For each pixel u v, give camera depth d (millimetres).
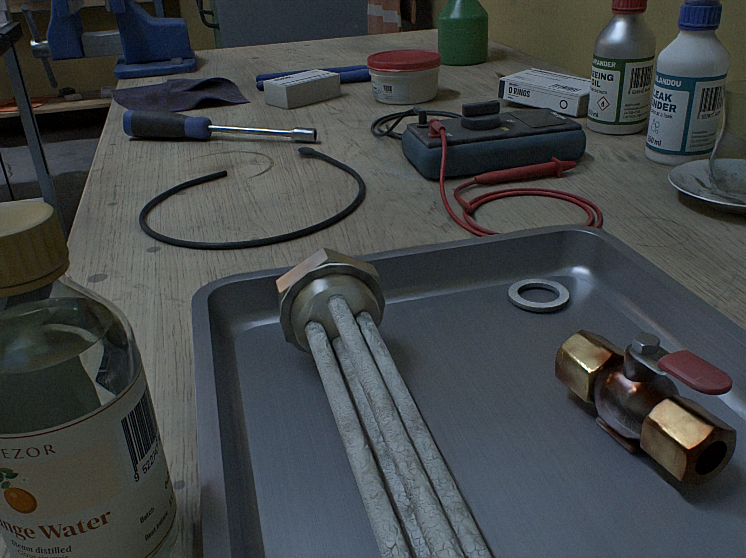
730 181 605
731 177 607
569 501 298
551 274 475
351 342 328
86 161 3762
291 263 517
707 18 605
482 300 450
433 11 1585
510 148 653
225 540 253
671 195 596
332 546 283
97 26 4249
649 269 418
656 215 561
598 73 735
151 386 390
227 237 563
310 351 376
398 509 277
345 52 1248
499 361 390
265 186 663
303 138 772
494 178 633
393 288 457
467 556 241
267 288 437
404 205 605
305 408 361
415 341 412
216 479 281
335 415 308
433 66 889
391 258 450
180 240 550
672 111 637
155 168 726
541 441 331
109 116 926
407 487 253
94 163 751
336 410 308
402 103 903
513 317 430
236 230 575
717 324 363
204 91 1024
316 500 305
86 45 1152
